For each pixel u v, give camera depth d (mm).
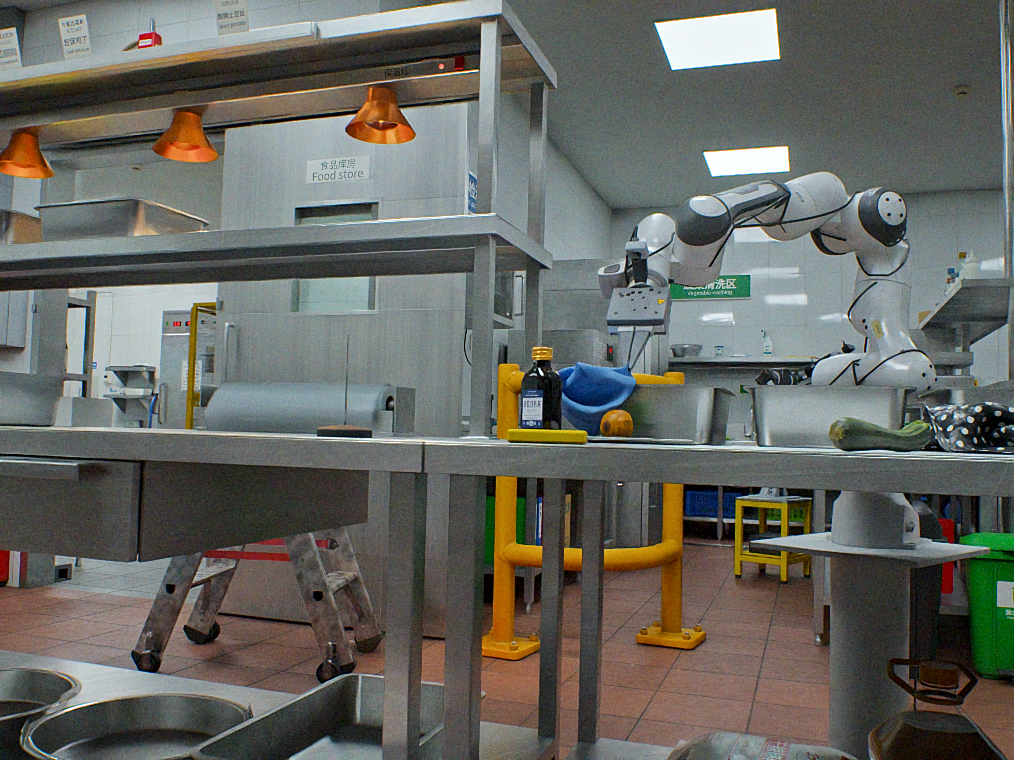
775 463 962
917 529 1786
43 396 1696
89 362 4941
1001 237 7029
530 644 3252
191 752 1360
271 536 1576
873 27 4375
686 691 2805
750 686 2877
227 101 1910
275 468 1586
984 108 5378
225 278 2160
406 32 1726
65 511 1291
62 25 1858
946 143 6036
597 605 1754
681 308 7840
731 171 6811
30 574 4204
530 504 3990
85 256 1863
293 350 3702
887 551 1649
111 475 1267
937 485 908
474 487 1108
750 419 7261
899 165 6554
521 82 1935
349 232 1645
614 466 1020
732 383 7656
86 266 2041
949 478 905
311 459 1151
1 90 1983
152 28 4116
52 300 4321
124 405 9778
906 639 1695
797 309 7516
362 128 1877
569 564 3151
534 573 4001
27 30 4413
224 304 3831
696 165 6716
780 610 4182
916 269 7225
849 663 1698
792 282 7542
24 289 2354
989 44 4509
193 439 1214
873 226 1712
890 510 1701
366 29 1660
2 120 2126
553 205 6289
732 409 7643
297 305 3788
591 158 6621
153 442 1236
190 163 6990
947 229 7165
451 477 1119
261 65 1900
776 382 5001
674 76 5064
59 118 2064
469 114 3529
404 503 1138
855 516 1722
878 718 1666
